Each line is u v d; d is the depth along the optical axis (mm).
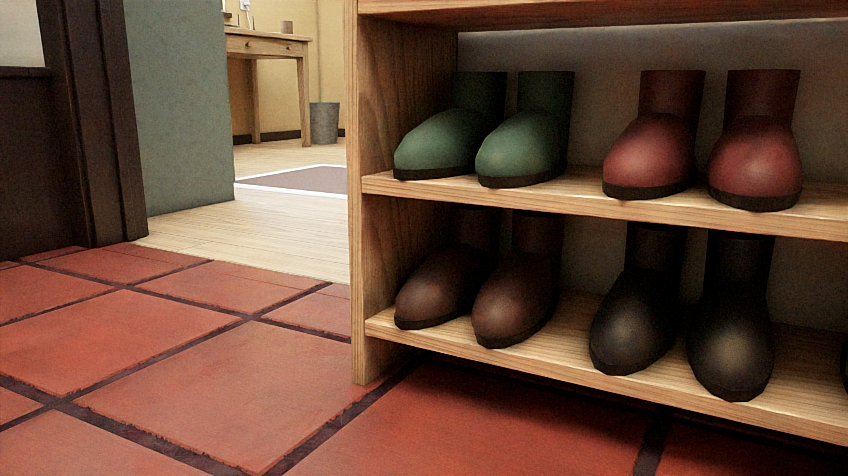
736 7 653
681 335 795
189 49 2020
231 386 862
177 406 807
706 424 778
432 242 993
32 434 740
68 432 745
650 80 755
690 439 738
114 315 1125
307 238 1704
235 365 926
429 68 914
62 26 1451
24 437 734
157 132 1952
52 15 1448
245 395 837
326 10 4959
